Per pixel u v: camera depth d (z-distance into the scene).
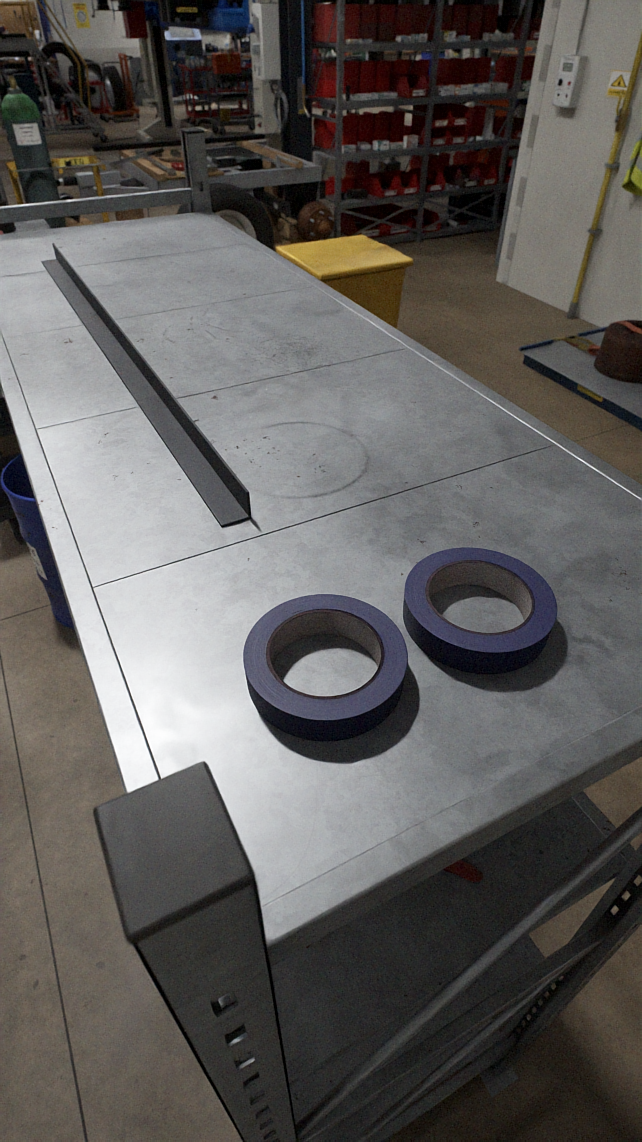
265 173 5.151
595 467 0.653
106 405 0.752
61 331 0.922
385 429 0.711
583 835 0.824
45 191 4.256
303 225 5.362
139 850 0.202
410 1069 0.758
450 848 0.316
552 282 5.035
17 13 13.588
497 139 6.320
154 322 0.949
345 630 0.472
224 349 0.875
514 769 0.395
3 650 2.368
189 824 0.208
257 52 5.455
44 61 10.552
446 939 0.731
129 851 0.202
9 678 2.270
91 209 1.368
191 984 0.228
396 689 0.410
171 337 0.906
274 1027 0.313
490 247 6.335
